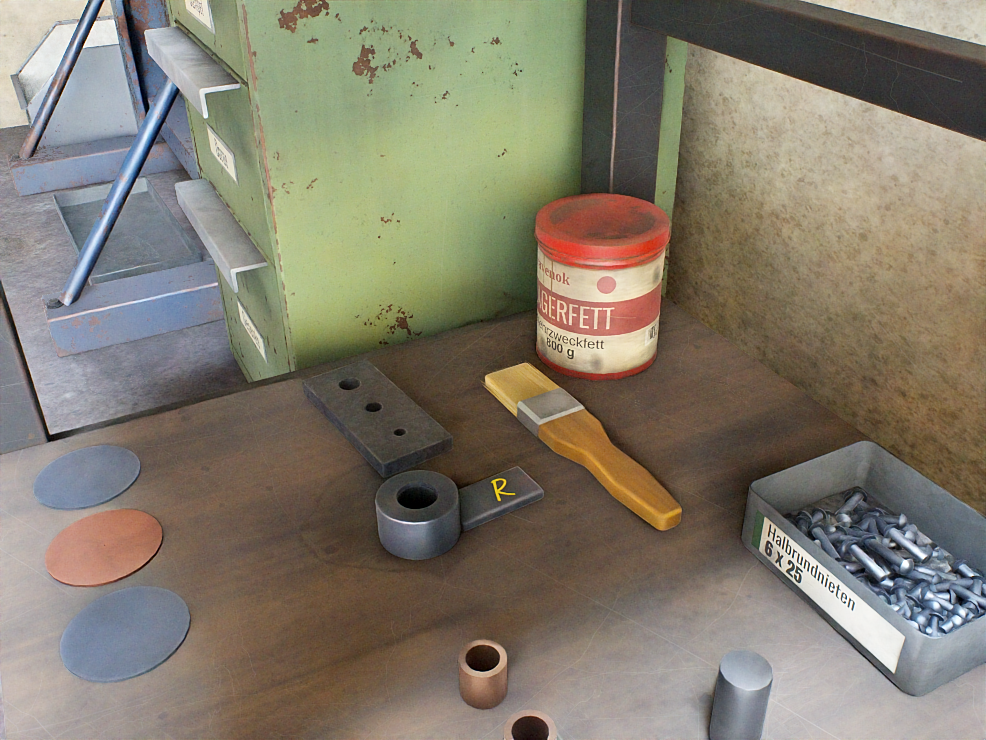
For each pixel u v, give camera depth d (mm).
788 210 886
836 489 624
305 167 802
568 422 684
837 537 584
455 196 881
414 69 806
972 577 547
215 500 642
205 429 712
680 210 1034
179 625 545
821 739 476
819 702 495
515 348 805
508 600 560
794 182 870
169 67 882
